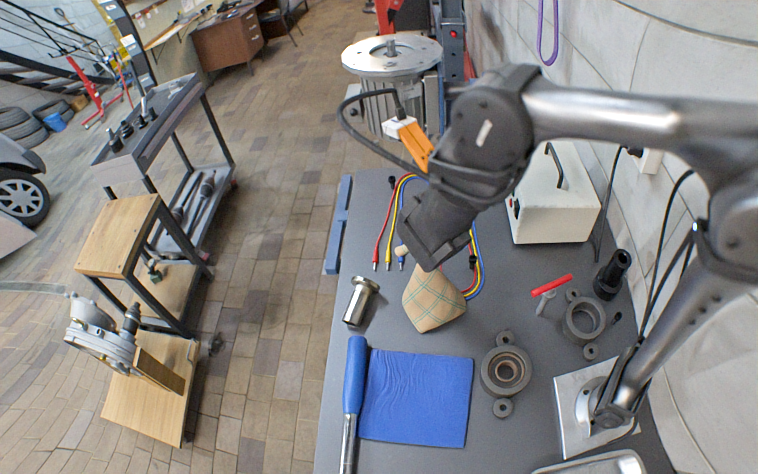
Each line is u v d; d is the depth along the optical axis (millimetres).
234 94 3222
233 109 3010
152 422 1191
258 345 1567
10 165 2429
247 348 1561
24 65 3645
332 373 592
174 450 1220
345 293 690
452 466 465
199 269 1718
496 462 455
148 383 1277
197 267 1701
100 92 5170
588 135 216
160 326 1512
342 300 681
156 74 2577
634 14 444
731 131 144
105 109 4258
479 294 653
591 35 632
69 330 1006
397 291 679
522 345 577
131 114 1576
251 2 3120
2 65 4087
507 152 255
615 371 399
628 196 612
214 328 1641
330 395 567
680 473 376
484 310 631
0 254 1884
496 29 1681
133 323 1165
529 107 236
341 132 2507
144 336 1488
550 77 1018
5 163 2379
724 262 166
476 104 246
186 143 2785
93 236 1284
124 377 1336
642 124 174
